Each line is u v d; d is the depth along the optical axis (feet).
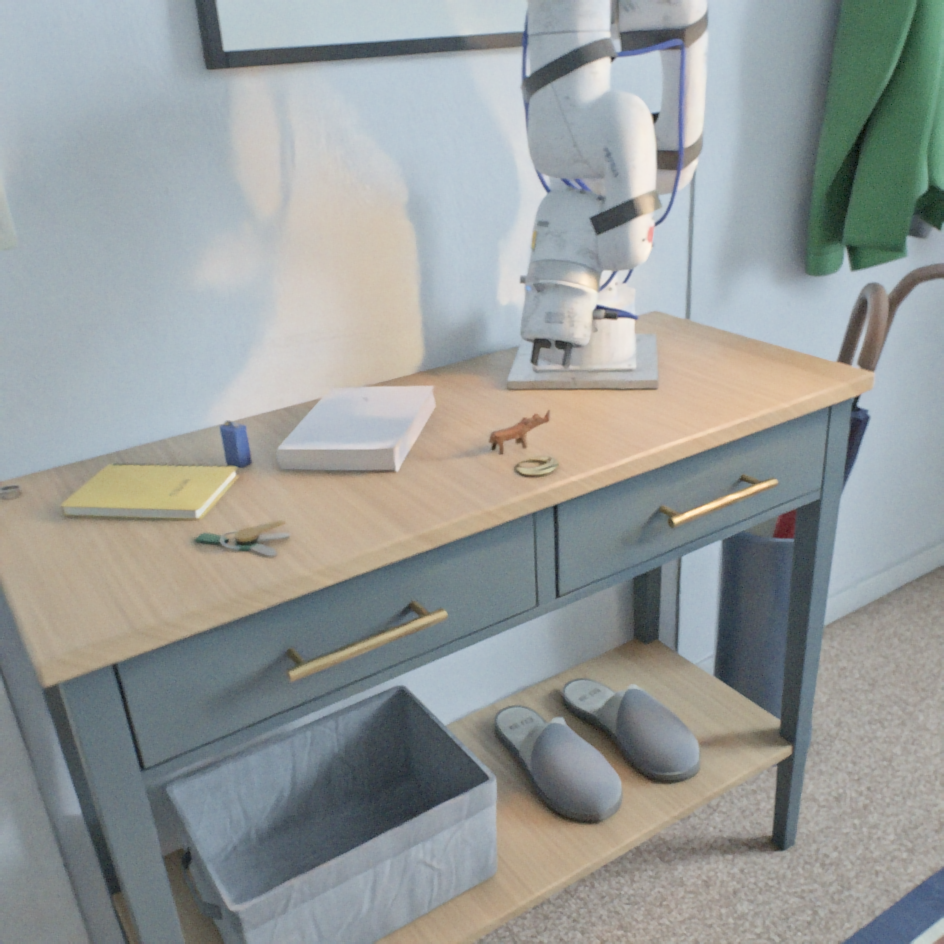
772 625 5.247
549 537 3.374
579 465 3.336
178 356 3.760
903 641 6.662
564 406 3.835
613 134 3.088
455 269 4.300
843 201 5.181
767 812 5.345
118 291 3.558
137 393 3.722
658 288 4.990
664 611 5.904
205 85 3.482
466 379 4.183
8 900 4.098
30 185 3.288
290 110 3.675
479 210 4.265
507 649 5.281
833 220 5.201
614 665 5.441
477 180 4.209
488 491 3.196
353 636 3.047
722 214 5.058
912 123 4.746
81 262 3.457
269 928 3.545
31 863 4.098
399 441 3.402
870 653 6.564
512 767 4.757
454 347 4.435
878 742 5.788
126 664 2.657
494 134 4.178
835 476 4.164
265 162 3.690
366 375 4.237
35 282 3.398
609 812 4.387
